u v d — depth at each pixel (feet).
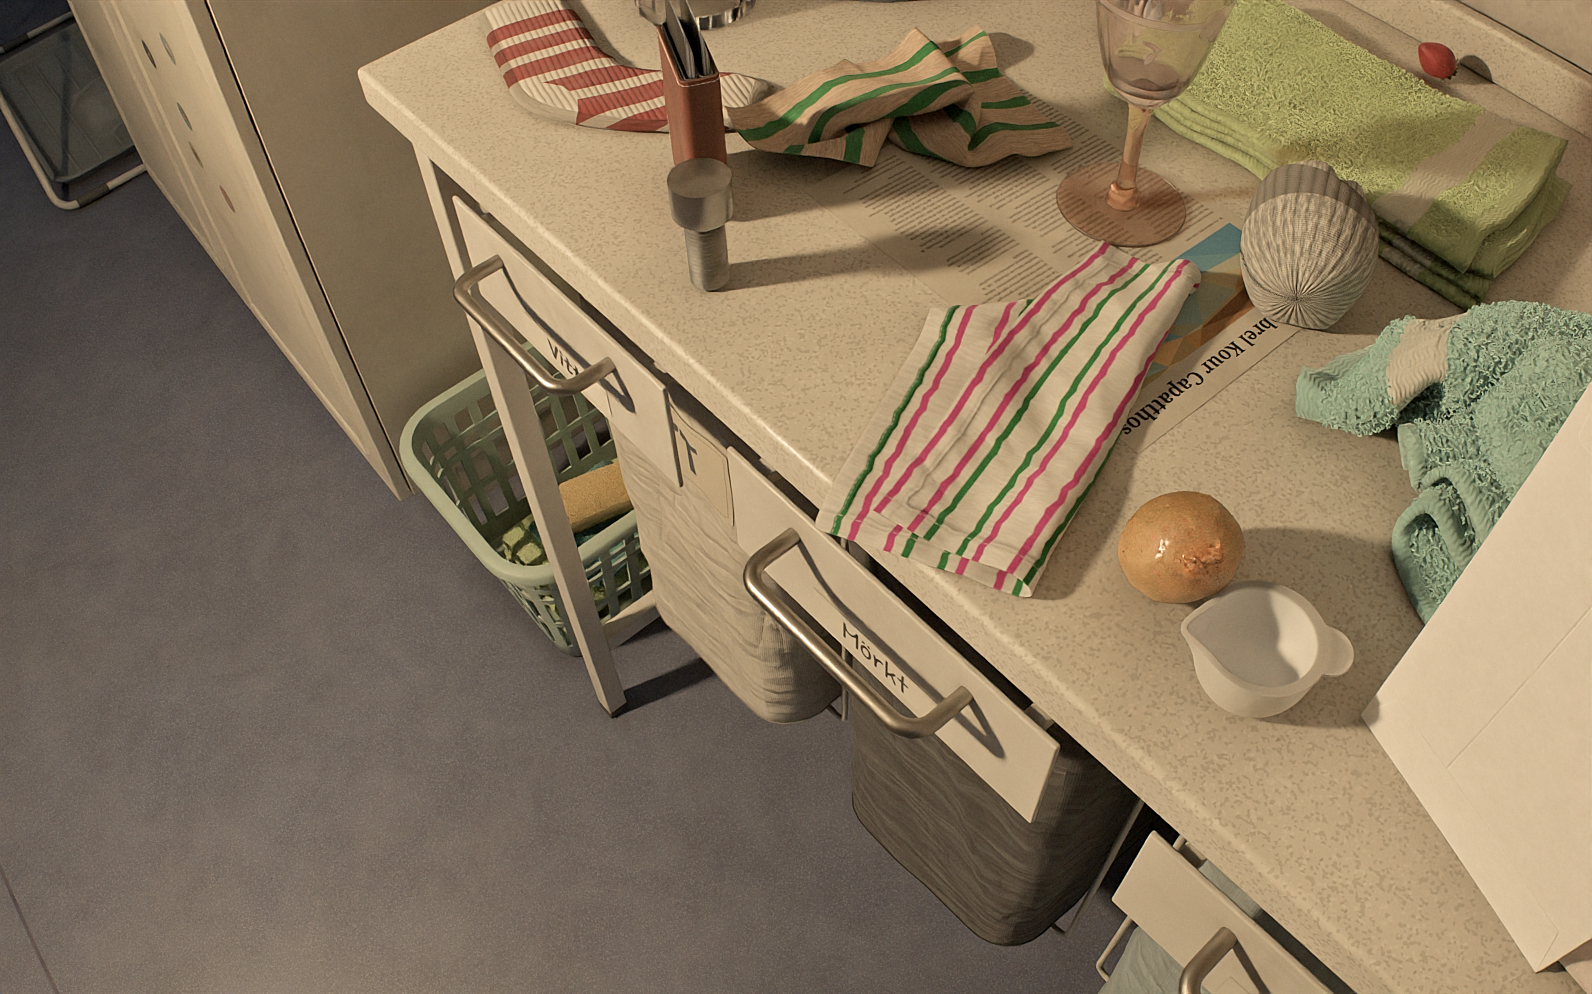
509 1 2.537
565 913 4.330
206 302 6.247
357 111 3.781
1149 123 2.246
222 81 3.377
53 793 4.566
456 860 4.445
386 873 4.409
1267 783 1.467
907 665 2.085
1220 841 1.446
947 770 2.828
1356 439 1.789
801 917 4.323
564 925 4.303
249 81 3.437
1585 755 1.137
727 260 1.954
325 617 5.074
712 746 4.726
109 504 5.445
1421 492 1.729
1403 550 1.637
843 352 1.895
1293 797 1.455
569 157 2.195
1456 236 1.949
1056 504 1.671
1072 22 2.456
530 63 2.339
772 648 3.451
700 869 4.432
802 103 2.245
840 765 4.675
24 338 6.139
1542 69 2.256
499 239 2.506
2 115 7.484
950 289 1.974
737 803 4.586
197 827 4.499
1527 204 2.021
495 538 5.282
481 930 4.287
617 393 2.458
